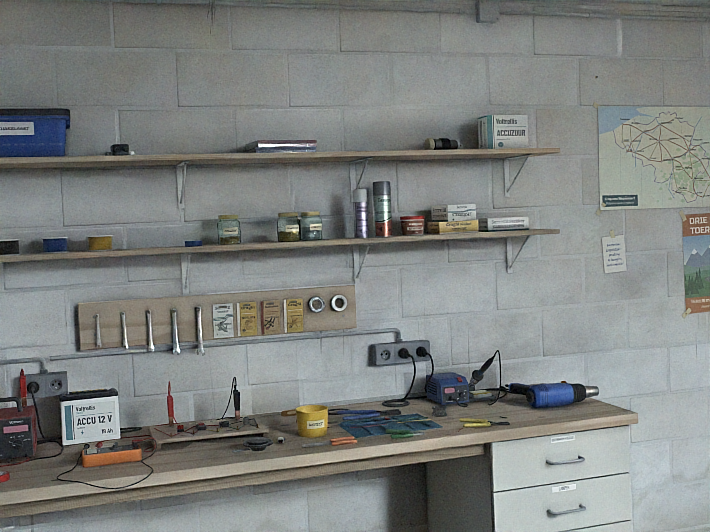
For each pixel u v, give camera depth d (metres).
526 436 2.821
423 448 2.714
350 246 3.265
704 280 3.746
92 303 2.965
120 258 3.017
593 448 2.939
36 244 2.933
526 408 3.083
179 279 3.082
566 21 3.503
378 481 3.334
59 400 2.974
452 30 3.357
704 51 3.706
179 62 3.053
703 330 3.758
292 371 3.215
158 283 3.060
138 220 3.030
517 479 2.857
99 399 2.858
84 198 2.973
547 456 2.887
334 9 3.215
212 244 3.097
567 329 3.556
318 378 3.248
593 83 3.551
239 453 2.642
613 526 2.974
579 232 3.558
